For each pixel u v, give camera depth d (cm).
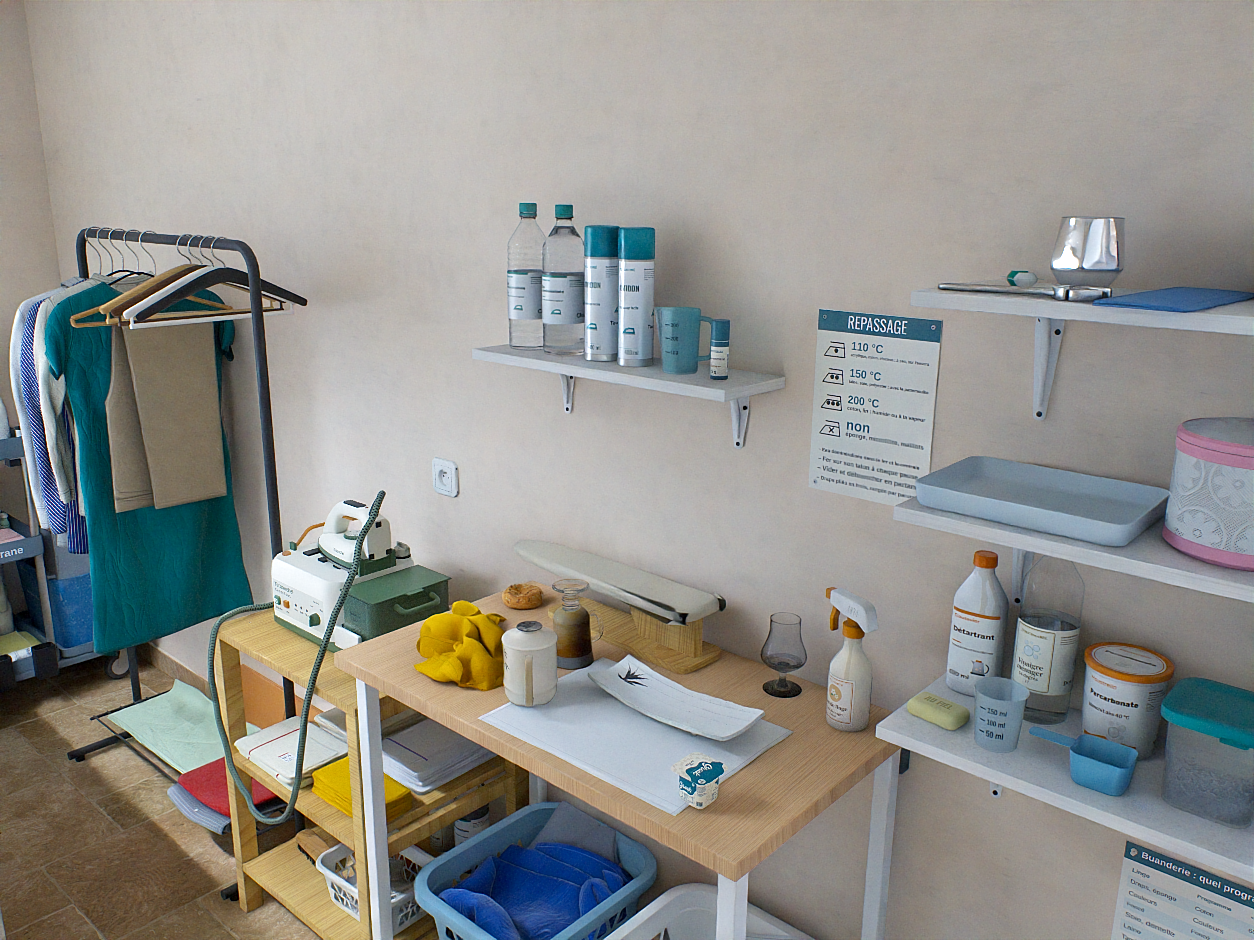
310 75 244.9
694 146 175.1
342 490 270.2
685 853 135.5
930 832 169.5
